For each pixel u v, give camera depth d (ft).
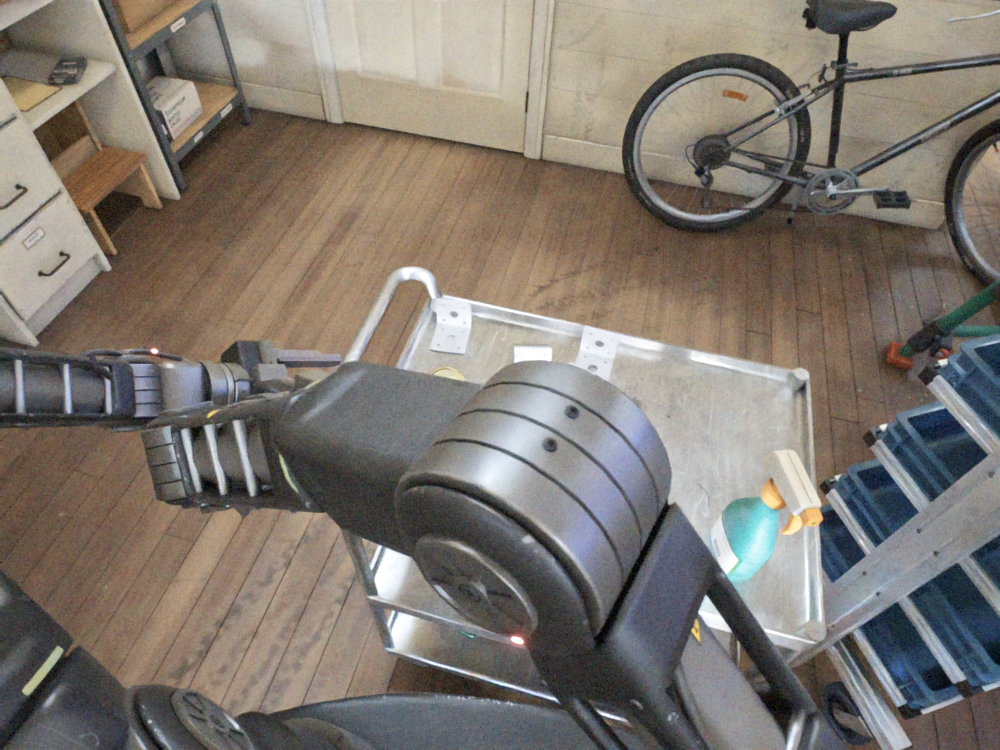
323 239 8.041
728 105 8.079
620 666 0.755
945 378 3.232
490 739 1.780
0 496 5.680
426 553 0.778
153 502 5.692
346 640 5.004
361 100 9.418
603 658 0.757
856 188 7.327
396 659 4.926
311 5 8.473
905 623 4.270
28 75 6.819
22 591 1.194
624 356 3.530
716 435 3.216
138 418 2.107
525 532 0.674
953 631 3.540
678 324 7.300
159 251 7.798
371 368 1.029
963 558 3.327
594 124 8.741
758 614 2.654
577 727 1.806
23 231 6.274
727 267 7.954
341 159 9.166
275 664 4.876
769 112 7.358
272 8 8.697
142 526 5.546
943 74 7.200
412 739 1.773
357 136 9.560
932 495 3.494
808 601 2.693
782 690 0.994
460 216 8.426
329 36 8.786
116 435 6.120
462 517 0.698
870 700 4.279
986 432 3.039
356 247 7.964
